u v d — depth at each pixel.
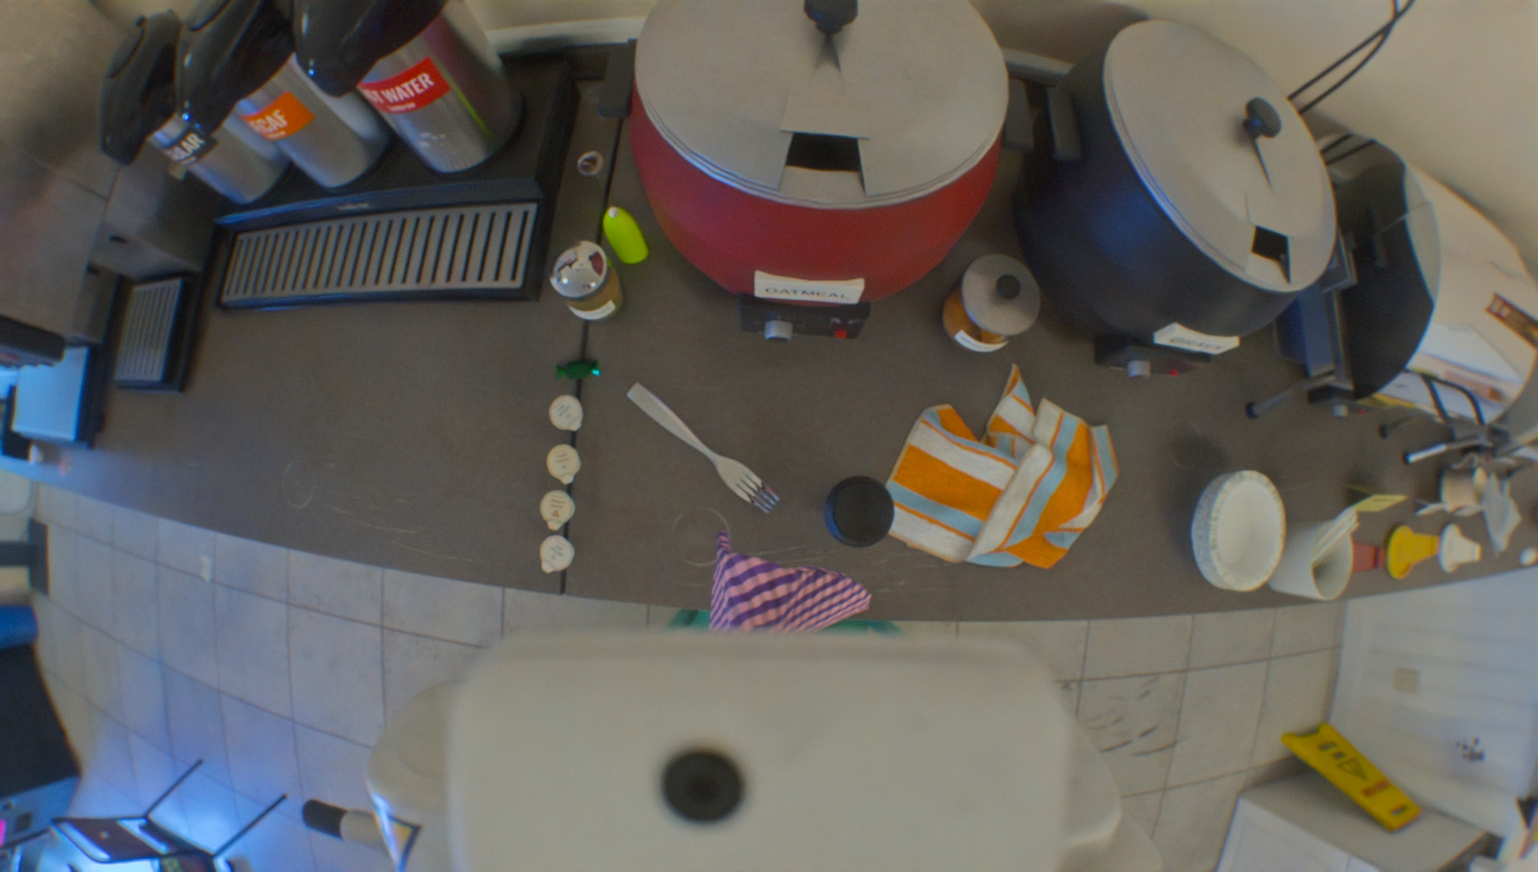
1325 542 0.574
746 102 0.399
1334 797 1.209
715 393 0.687
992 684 0.056
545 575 0.666
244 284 0.671
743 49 0.402
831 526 0.570
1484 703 0.790
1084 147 0.468
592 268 0.589
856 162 0.624
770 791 0.050
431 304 0.700
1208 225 0.402
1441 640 1.042
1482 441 0.498
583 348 0.702
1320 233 0.398
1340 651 1.512
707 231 0.481
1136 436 0.681
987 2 0.570
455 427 0.683
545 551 0.639
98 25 0.323
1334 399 0.610
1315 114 0.555
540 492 0.675
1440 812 0.818
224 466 0.679
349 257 0.672
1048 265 0.600
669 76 0.410
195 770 1.467
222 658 1.521
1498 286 0.329
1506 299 0.330
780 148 0.399
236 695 1.508
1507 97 0.281
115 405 0.690
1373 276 0.438
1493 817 0.592
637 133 0.472
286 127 0.472
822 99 0.397
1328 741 1.369
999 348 0.692
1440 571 0.653
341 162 0.570
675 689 0.054
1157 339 0.533
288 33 0.386
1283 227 0.391
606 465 0.679
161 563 1.553
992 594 0.663
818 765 0.051
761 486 0.666
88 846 1.371
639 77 0.421
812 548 0.669
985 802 0.051
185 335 0.670
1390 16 0.322
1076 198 0.496
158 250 0.578
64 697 1.470
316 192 0.626
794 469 0.678
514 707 0.052
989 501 0.659
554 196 0.691
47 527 1.554
